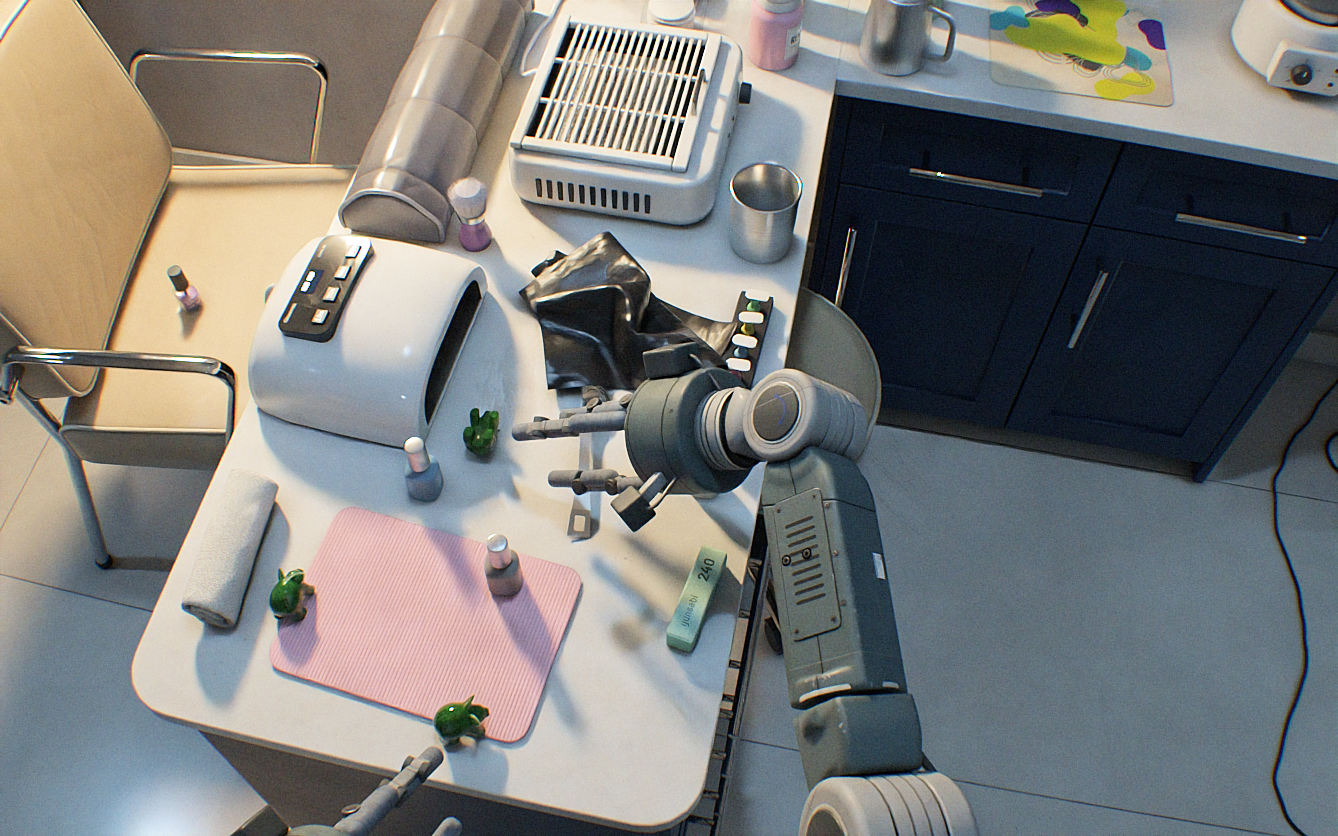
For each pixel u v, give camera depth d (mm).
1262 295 1636
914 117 1517
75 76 1546
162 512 2024
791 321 1274
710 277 1307
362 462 1186
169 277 1611
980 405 1975
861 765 770
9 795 1756
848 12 1549
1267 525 1984
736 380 990
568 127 1325
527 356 1253
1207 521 1990
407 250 1222
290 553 1132
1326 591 1914
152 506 2031
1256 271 1593
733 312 1281
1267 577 1931
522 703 1047
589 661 1071
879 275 1783
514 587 1090
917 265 1748
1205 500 2012
